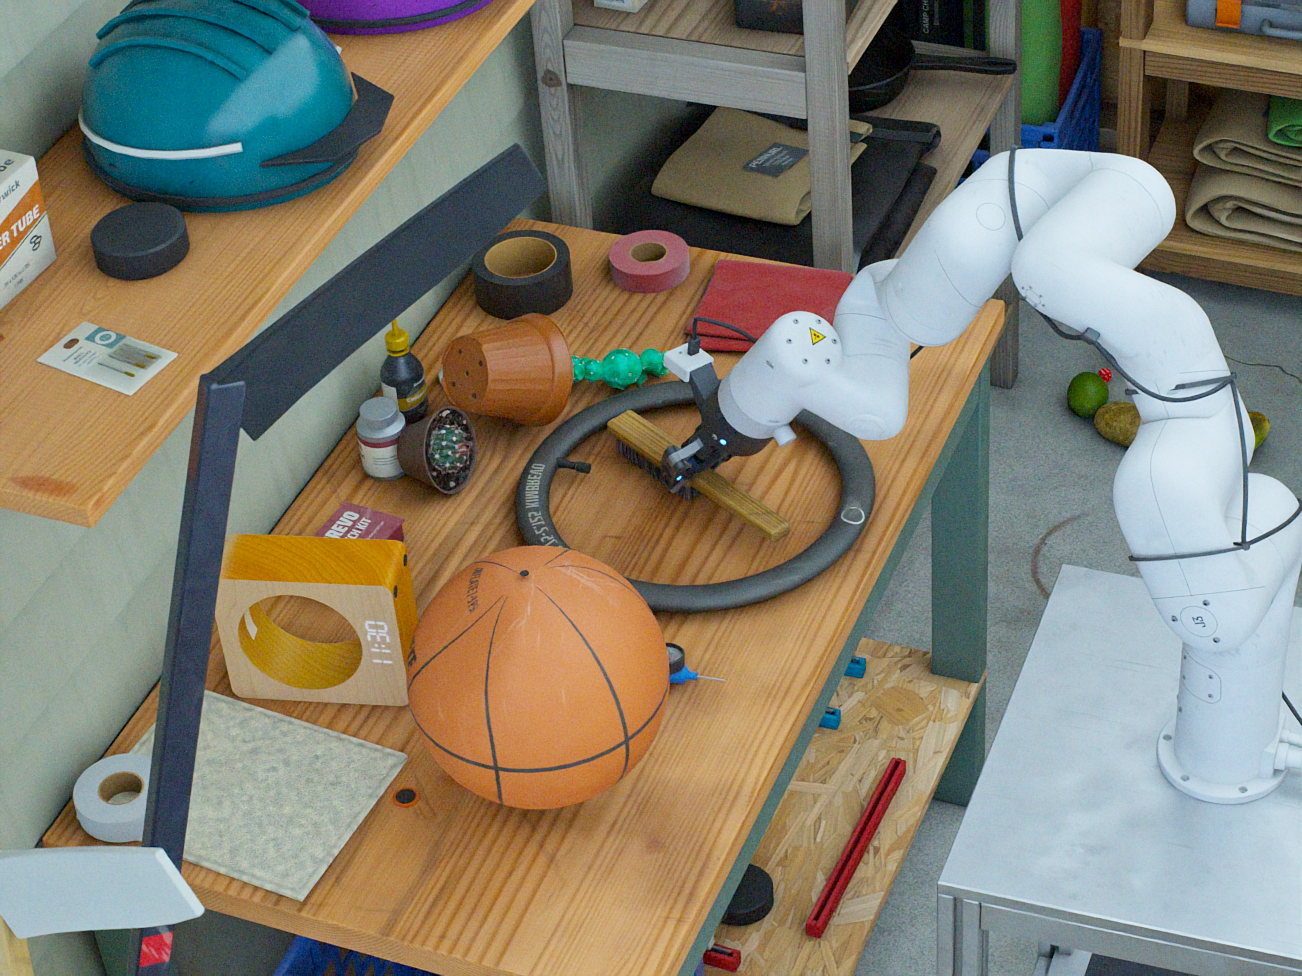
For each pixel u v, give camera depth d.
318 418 2.858
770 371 2.528
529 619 2.262
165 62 2.125
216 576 1.935
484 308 3.054
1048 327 4.229
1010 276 3.983
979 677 3.304
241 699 2.587
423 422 2.781
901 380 2.548
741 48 3.065
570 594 2.282
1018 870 2.425
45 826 2.472
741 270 3.063
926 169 3.521
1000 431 4.035
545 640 2.255
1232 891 2.385
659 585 2.639
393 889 2.383
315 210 2.155
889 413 2.534
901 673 3.327
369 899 2.375
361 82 2.220
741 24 3.089
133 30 2.156
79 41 2.298
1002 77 3.745
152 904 1.604
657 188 3.382
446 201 1.863
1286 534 2.310
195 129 2.123
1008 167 2.347
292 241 2.123
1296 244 4.135
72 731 2.499
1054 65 4.153
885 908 3.321
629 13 3.139
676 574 2.687
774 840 3.124
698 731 2.513
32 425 1.959
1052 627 2.672
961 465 3.102
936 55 3.708
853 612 2.645
